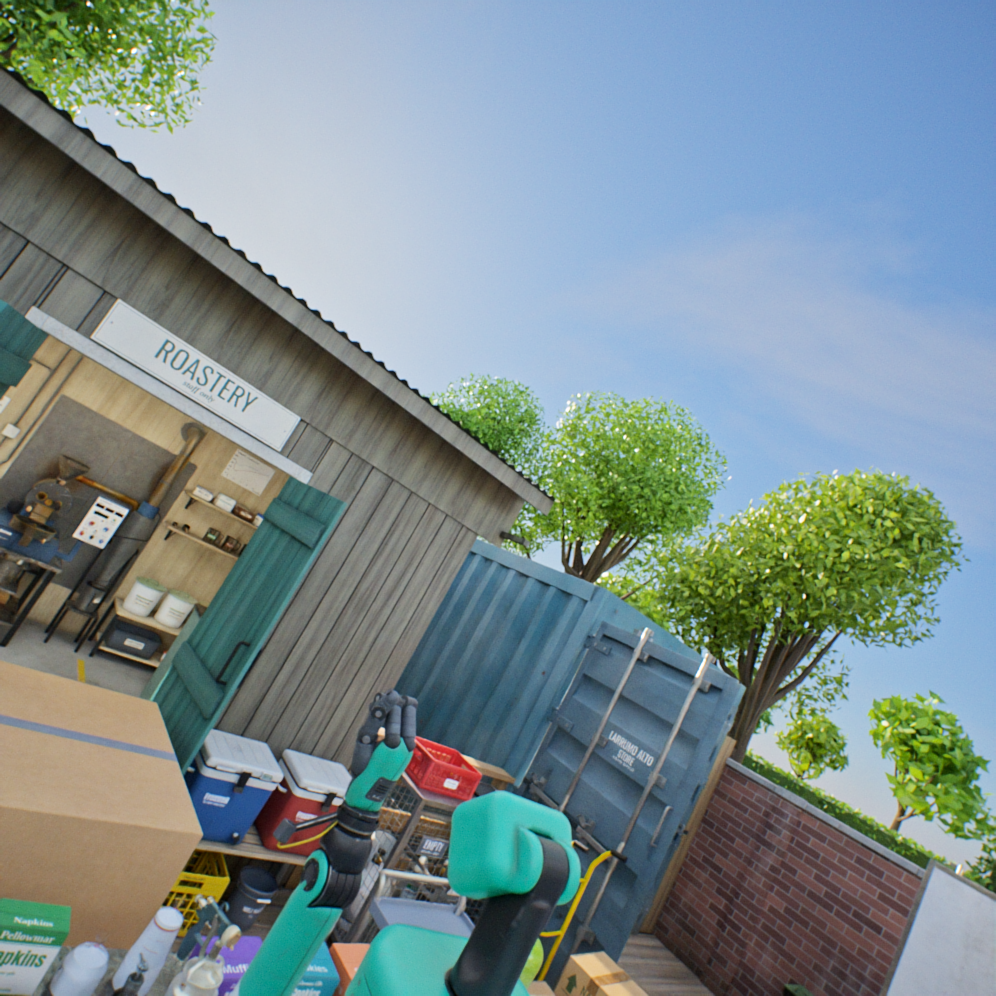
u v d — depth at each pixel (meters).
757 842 5.498
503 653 4.990
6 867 1.522
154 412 5.326
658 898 5.693
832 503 7.370
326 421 3.080
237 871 3.211
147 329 2.564
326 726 3.380
